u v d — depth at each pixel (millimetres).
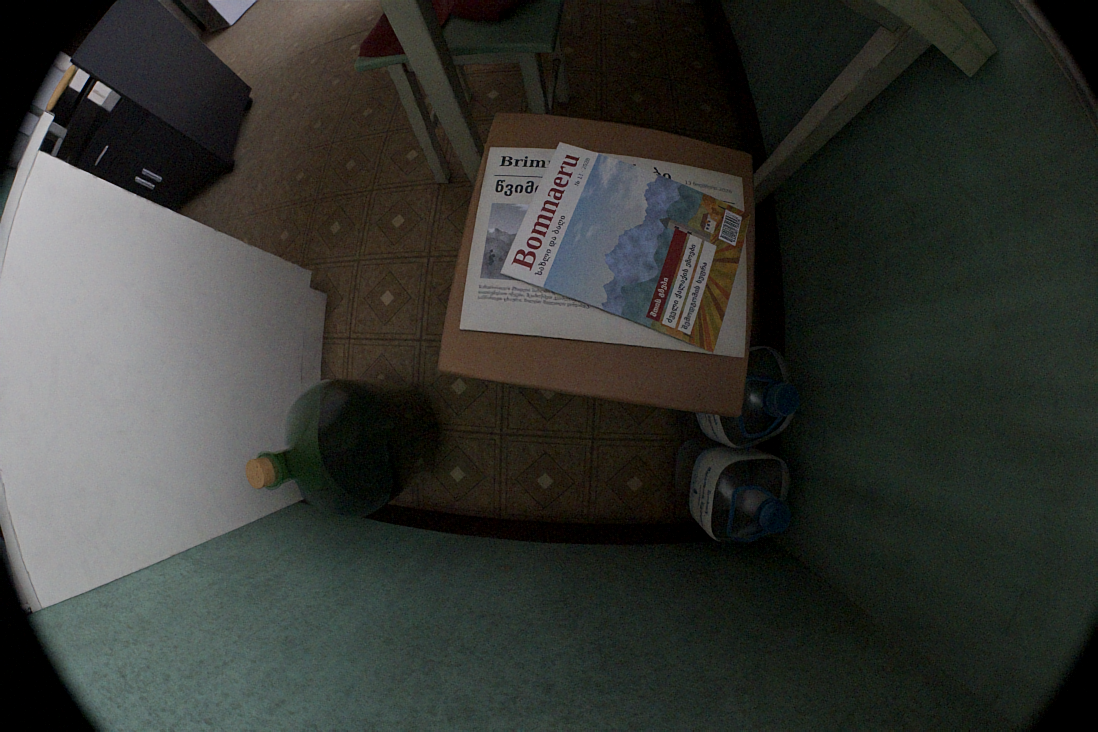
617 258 351
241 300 510
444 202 815
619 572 560
